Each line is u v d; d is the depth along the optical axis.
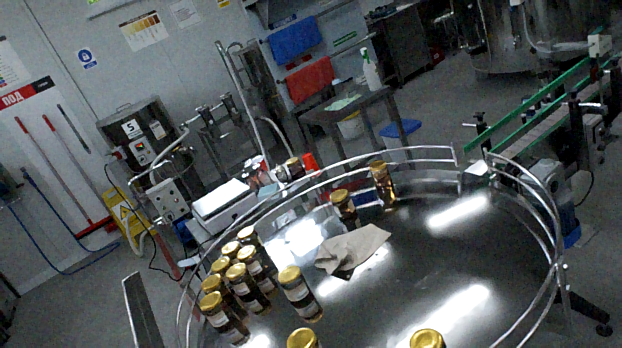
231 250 1.331
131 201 4.537
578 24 3.426
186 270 3.307
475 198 1.219
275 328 1.066
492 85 4.206
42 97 3.933
